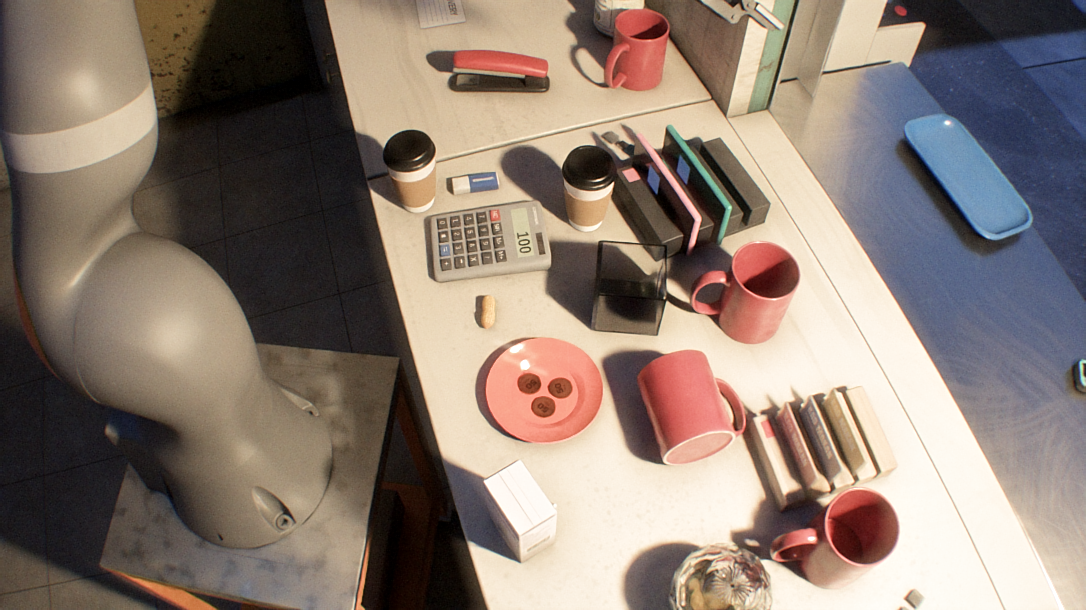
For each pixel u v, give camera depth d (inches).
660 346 35.39
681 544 30.21
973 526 29.93
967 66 101.84
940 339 35.33
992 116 95.73
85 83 19.05
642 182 38.85
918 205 40.17
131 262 24.43
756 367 34.71
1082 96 99.66
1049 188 88.32
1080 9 114.18
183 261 25.54
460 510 31.16
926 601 28.24
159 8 82.18
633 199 38.30
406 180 37.17
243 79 95.26
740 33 39.32
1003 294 36.78
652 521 30.80
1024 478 31.01
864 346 35.21
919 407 33.32
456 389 34.27
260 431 32.35
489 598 29.09
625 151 41.91
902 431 32.68
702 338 35.60
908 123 42.65
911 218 39.63
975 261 38.00
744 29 38.77
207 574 35.18
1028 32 108.24
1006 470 31.30
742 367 34.72
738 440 32.72
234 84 95.36
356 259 82.03
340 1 50.71
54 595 60.69
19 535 63.75
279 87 98.04
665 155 39.91
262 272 81.22
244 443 31.28
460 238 38.12
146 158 22.14
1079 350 34.73
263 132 93.27
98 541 64.02
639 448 32.62
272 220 85.23
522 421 32.99
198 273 25.71
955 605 28.02
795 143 42.67
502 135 42.95
